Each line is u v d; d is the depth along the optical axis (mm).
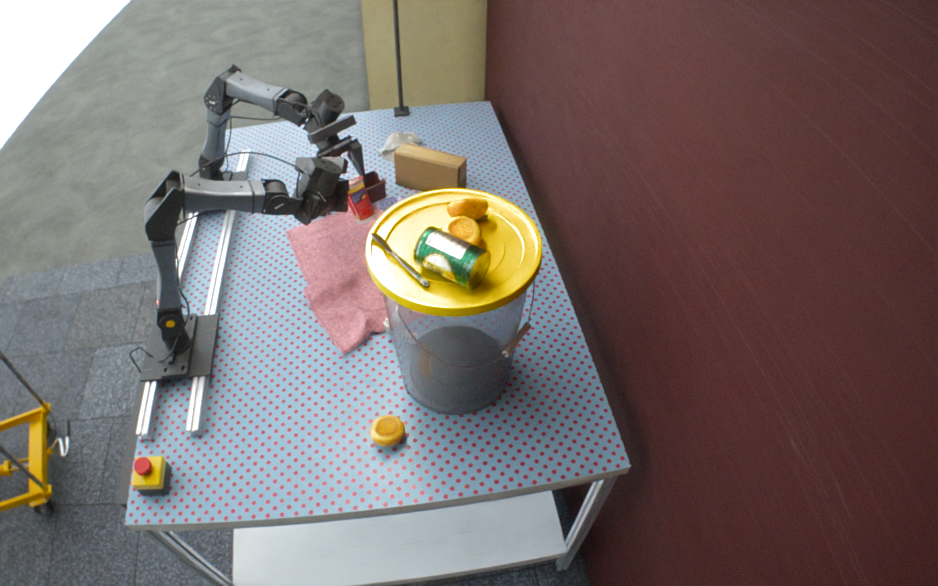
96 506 1767
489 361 1053
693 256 902
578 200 1436
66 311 2437
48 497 1651
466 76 2365
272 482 1087
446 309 915
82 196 3118
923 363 445
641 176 1056
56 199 3107
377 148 1935
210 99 1400
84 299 2497
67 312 2433
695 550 966
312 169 1133
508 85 1993
